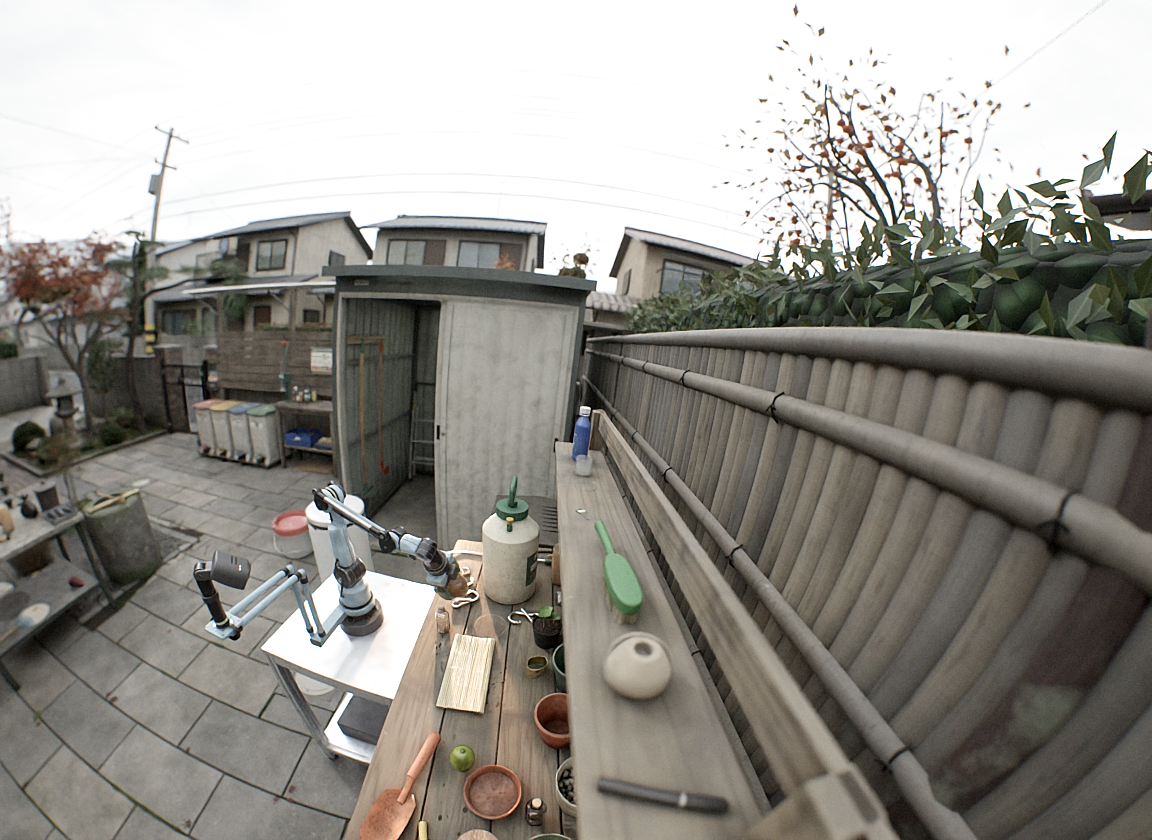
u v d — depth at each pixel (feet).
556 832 1.312
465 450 7.463
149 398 10.692
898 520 0.986
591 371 10.858
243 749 2.378
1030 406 0.525
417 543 2.567
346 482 7.394
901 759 0.623
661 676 0.993
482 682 2.349
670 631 1.397
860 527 1.181
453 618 3.036
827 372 1.468
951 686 0.595
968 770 0.399
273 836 1.596
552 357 7.116
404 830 1.137
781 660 1.450
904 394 1.011
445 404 7.148
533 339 6.987
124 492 3.967
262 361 10.711
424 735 1.808
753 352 2.160
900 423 1.022
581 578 1.729
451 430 7.315
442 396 7.096
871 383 1.190
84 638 2.050
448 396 7.129
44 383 8.411
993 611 0.546
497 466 7.628
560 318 6.918
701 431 2.897
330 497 2.594
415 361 11.530
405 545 2.526
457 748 1.647
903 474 0.996
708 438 2.755
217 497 7.697
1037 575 0.449
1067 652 0.291
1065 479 0.411
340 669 2.375
